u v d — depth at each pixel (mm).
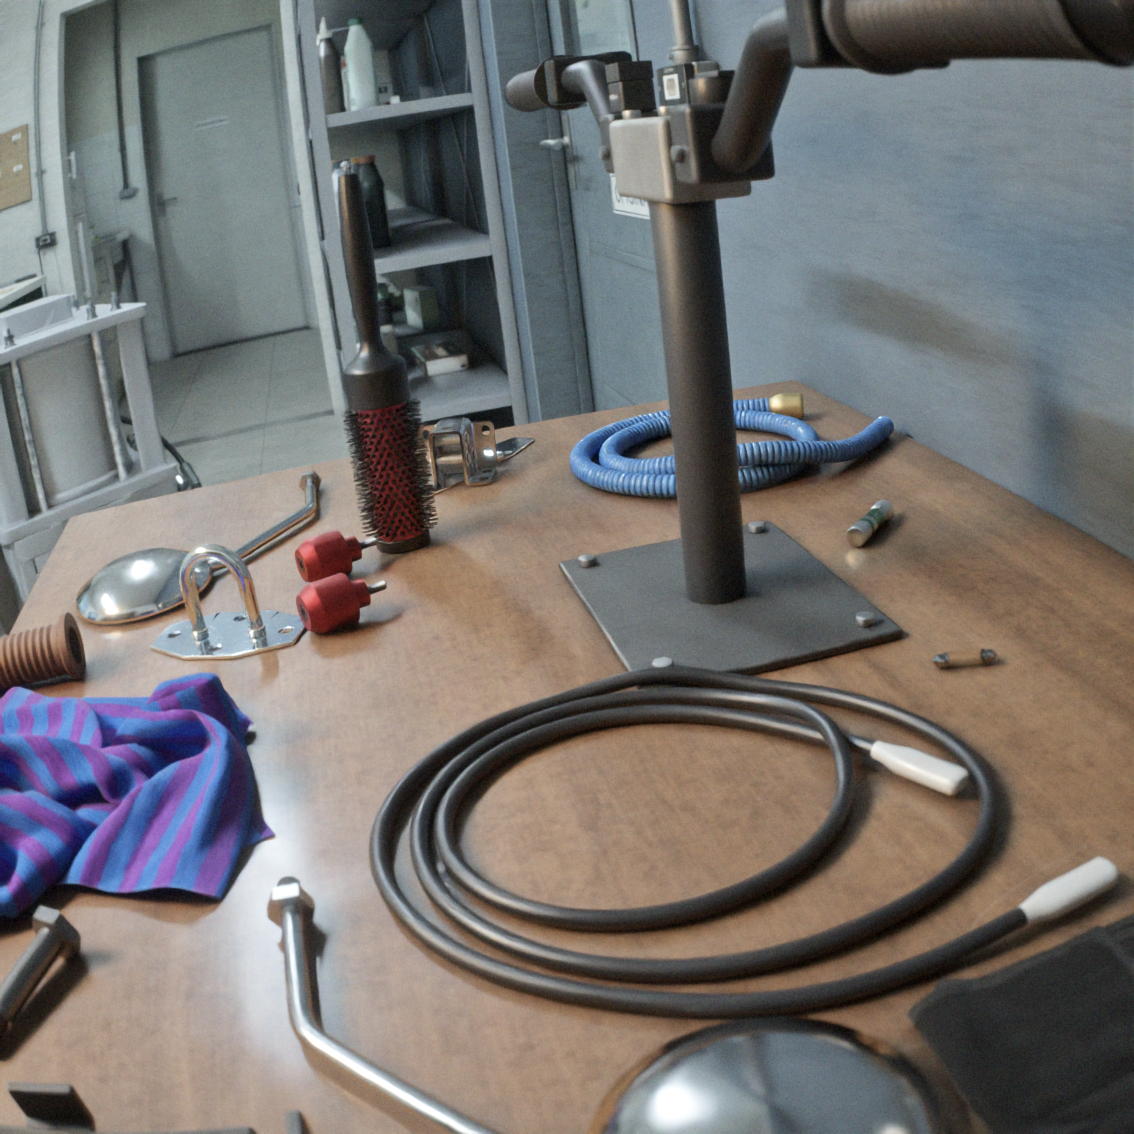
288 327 6978
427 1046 345
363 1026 355
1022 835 408
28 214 3954
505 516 809
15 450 2088
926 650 556
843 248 925
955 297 769
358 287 702
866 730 495
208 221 6594
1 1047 334
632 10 1294
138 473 2272
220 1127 309
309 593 644
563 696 541
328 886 432
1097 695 492
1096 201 576
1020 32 233
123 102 6039
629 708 523
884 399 917
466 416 3632
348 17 2853
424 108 2336
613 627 609
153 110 6218
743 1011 340
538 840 449
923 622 585
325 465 989
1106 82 523
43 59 3697
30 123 3800
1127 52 200
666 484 795
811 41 338
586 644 607
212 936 405
